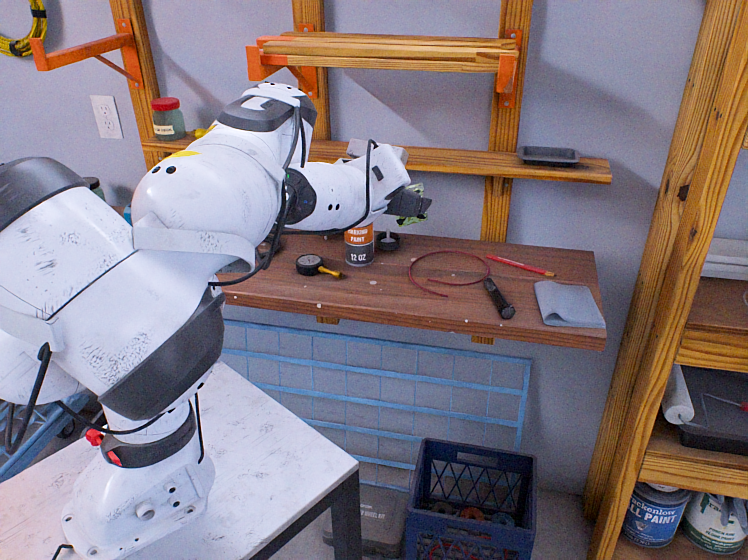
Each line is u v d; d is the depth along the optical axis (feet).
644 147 4.378
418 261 4.614
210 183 1.537
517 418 5.973
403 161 2.859
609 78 4.193
